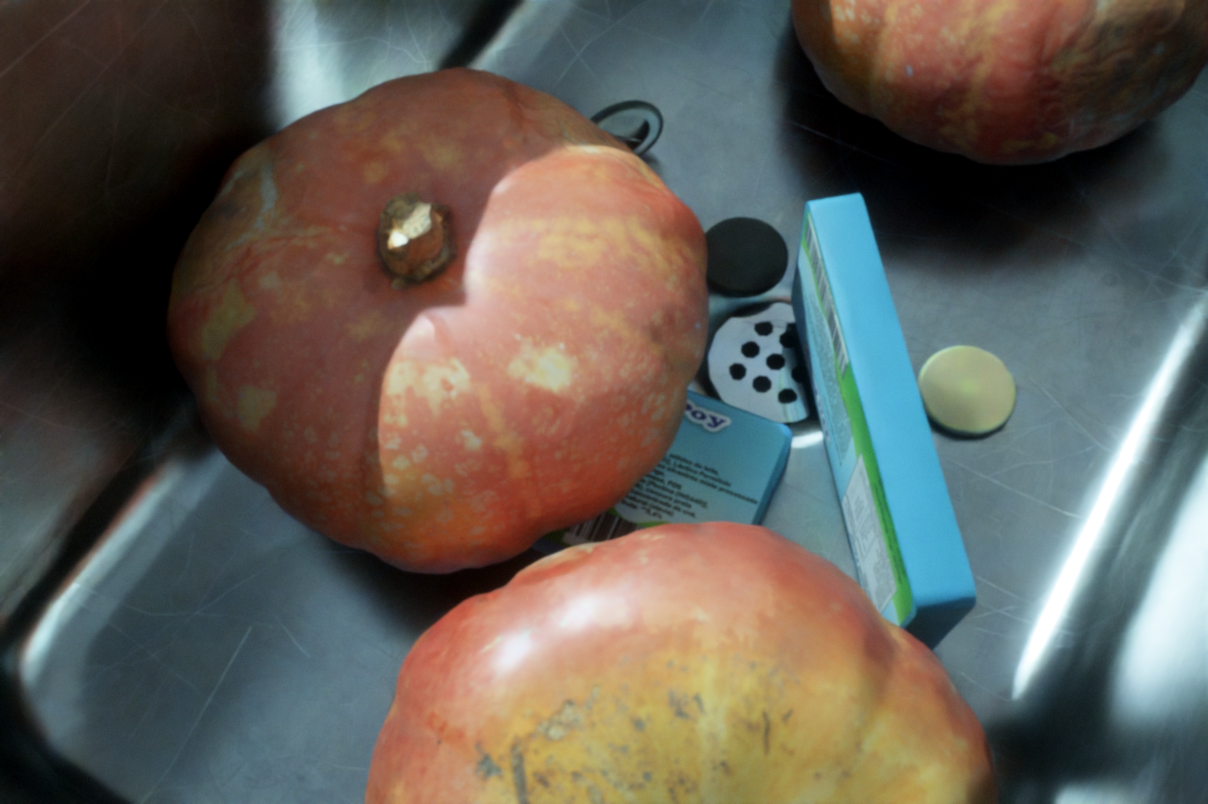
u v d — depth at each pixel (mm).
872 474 373
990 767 319
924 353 460
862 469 387
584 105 519
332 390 350
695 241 389
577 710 290
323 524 369
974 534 429
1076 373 451
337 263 358
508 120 376
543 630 300
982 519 431
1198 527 353
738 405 465
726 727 287
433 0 479
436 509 351
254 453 367
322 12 422
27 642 427
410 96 388
